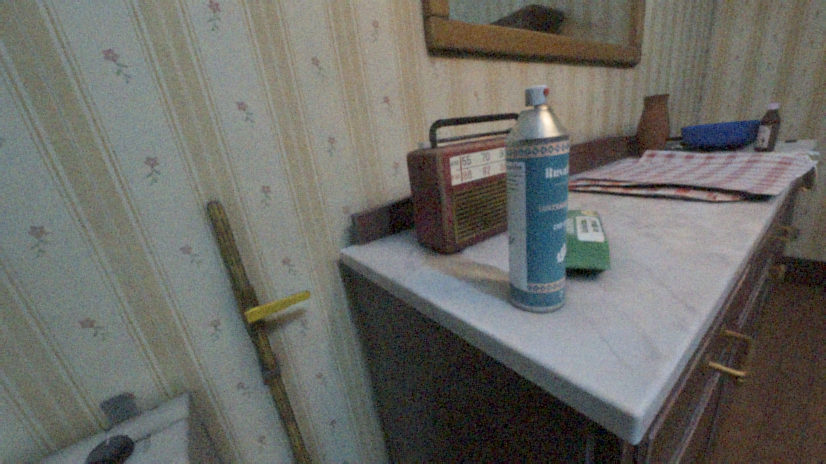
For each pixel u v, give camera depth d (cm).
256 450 57.8
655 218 51.6
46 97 34.9
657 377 21.2
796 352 128.6
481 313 31.4
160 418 43.8
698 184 58.7
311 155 54.0
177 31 40.6
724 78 174.5
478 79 74.4
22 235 35.7
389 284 43.3
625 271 35.8
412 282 40.2
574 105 102.3
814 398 108.4
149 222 42.5
